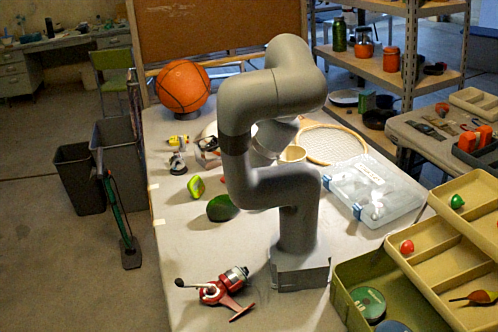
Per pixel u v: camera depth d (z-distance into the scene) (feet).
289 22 5.980
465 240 1.746
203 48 5.701
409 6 4.216
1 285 4.604
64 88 14.589
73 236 5.787
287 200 1.950
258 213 2.930
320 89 1.705
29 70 12.729
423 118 4.160
